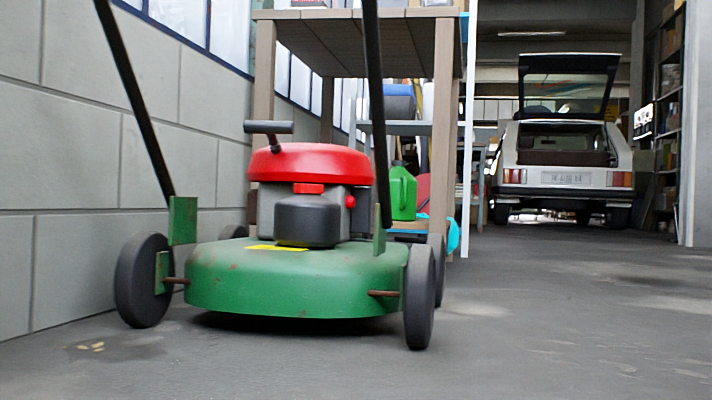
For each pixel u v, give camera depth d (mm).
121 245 1310
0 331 979
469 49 2957
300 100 2784
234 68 1944
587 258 3160
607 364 999
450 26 1842
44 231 1071
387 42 2161
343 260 1082
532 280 2116
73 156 1142
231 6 1967
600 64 7616
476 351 1055
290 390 803
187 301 1149
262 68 1939
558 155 8095
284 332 1150
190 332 1121
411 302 990
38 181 1052
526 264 2703
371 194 1279
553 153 8097
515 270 2429
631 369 969
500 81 15979
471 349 1068
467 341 1130
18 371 842
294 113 2537
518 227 7621
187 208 1146
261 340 1078
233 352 988
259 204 1245
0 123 963
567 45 13311
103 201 1240
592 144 9508
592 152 8007
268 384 825
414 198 2036
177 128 1539
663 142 8885
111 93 1254
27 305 1037
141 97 981
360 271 1082
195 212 1180
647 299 1758
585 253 3517
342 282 1062
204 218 1714
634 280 2231
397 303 1140
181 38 1588
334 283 1058
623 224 7787
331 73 2723
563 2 10568
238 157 1947
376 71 878
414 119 3390
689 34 4865
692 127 4639
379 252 1048
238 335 1111
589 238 5381
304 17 1913
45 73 1060
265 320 1256
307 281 1054
